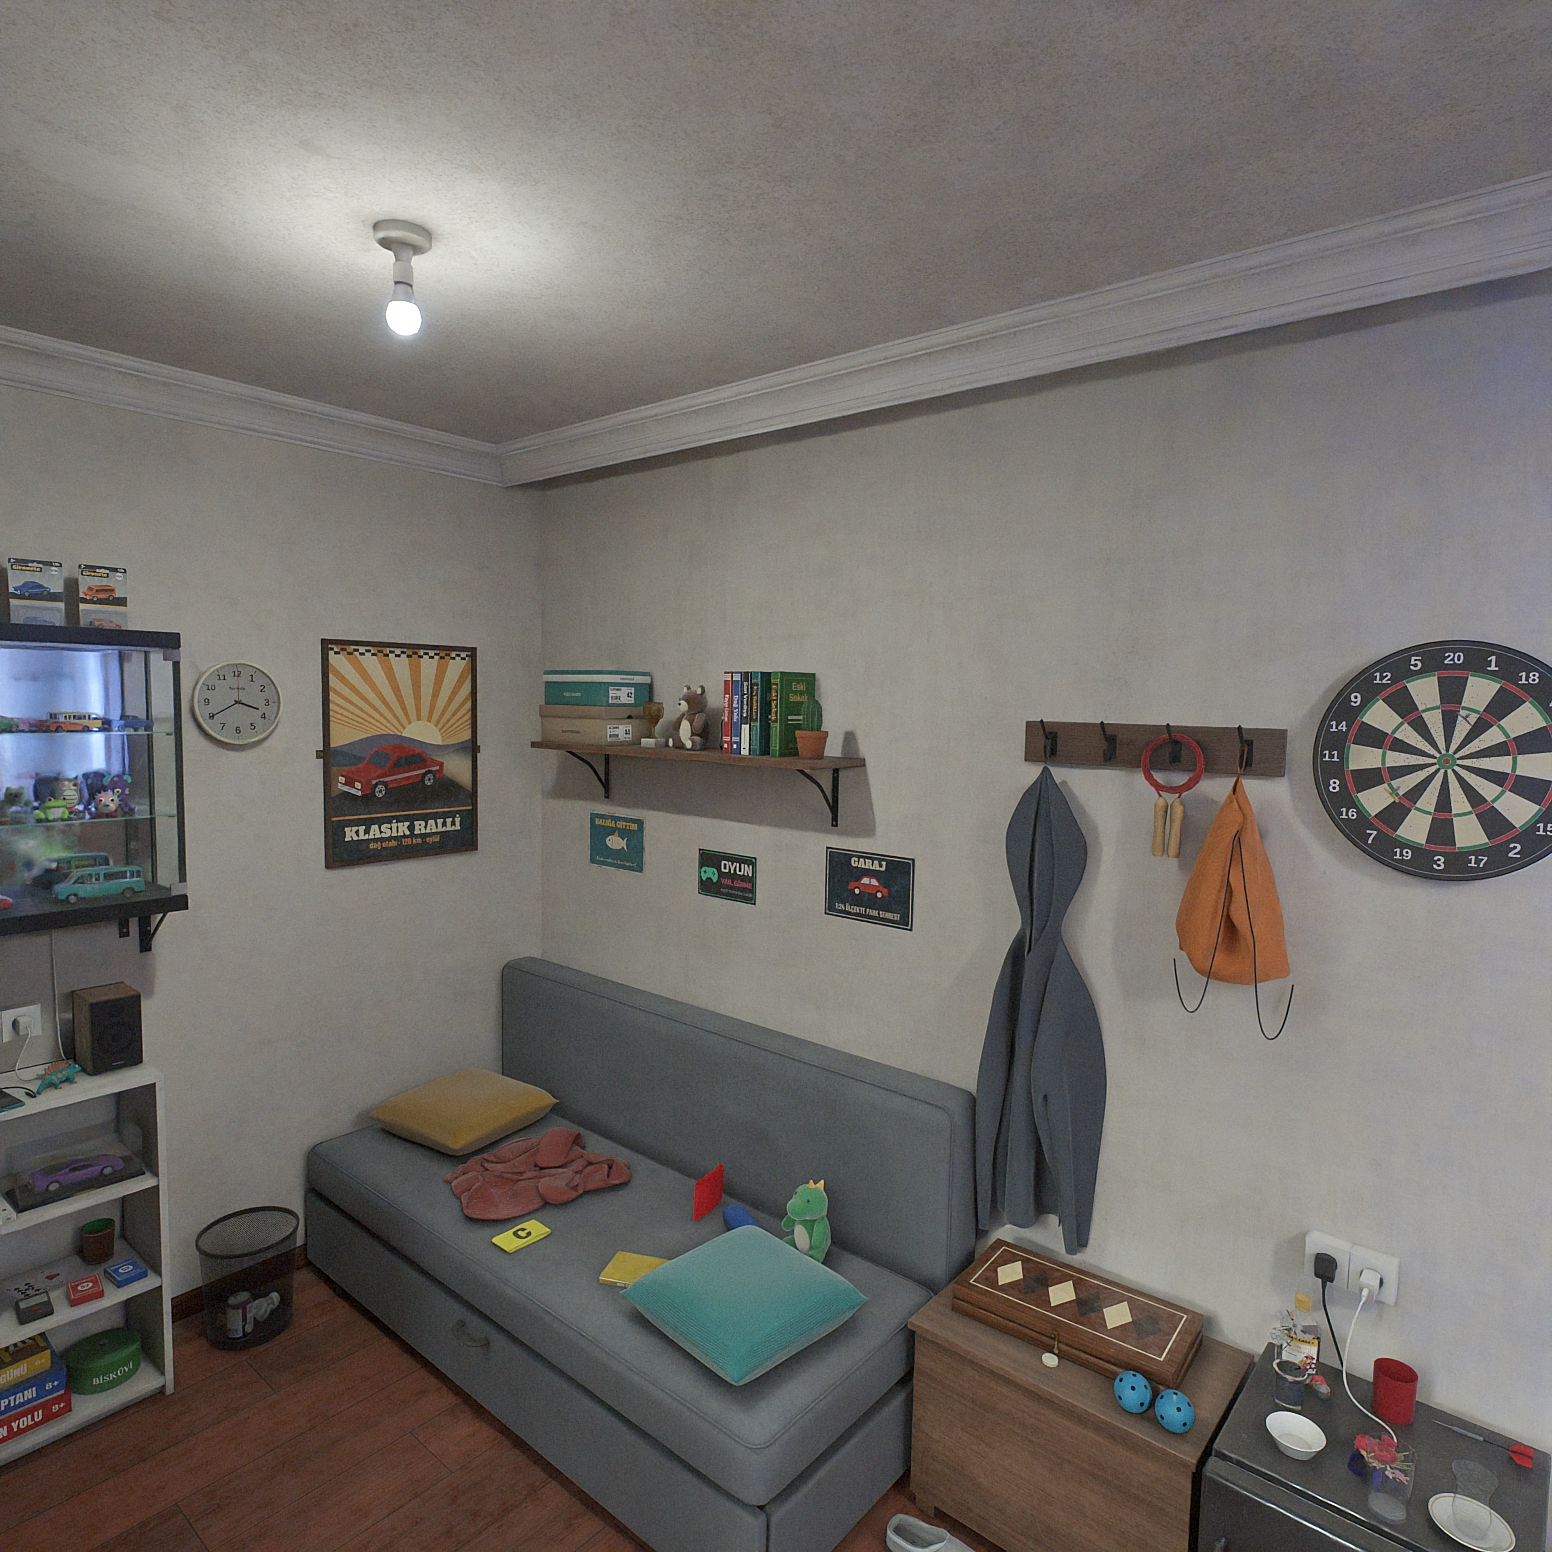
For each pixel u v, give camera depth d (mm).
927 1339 2163
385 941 3239
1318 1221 2032
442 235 1799
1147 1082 2249
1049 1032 2284
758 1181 2738
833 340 2289
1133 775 2236
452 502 3320
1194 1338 2049
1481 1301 1857
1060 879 2311
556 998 3308
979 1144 2378
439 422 3056
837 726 2771
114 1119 2646
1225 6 1170
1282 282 1812
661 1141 3002
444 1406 2500
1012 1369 2019
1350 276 1750
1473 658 1786
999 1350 2077
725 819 3070
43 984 2526
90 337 2365
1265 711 2050
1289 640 2015
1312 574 1982
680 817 3200
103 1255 2552
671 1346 2111
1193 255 1821
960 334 2181
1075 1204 2346
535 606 3603
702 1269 2188
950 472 2500
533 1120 3150
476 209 1699
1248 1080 2108
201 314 2205
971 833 2512
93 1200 2368
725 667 3038
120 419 2574
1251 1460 1723
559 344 2351
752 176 1574
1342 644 1953
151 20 1232
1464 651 1795
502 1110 3041
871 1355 2123
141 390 2578
